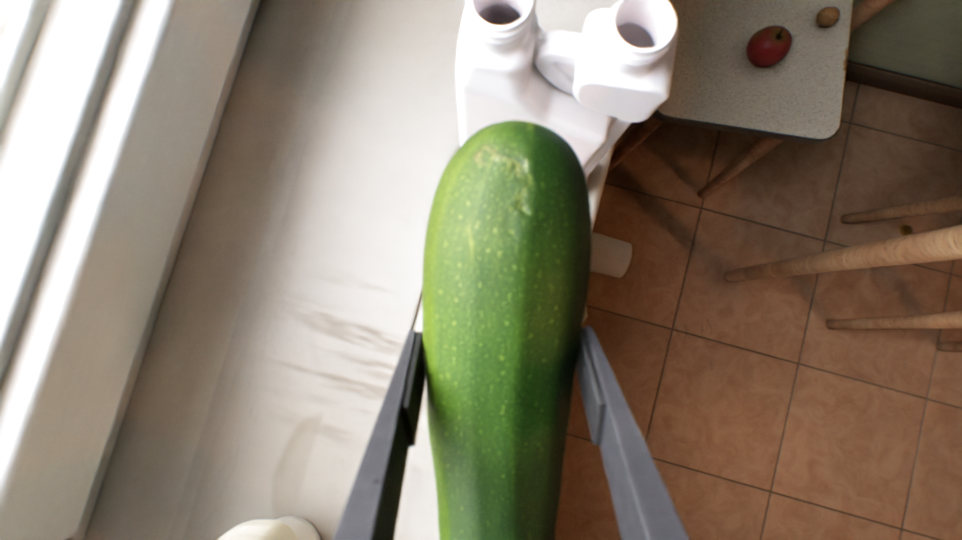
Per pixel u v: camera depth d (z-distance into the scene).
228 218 0.318
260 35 0.328
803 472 1.191
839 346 1.217
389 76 0.324
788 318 1.225
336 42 0.327
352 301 0.312
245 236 0.316
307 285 0.313
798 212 1.248
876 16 1.067
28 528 0.224
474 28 0.159
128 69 0.221
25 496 0.217
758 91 0.815
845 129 1.265
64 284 0.213
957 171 1.250
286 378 0.308
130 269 0.243
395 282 0.312
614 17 0.155
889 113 1.267
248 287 0.313
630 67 0.163
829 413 1.203
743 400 1.209
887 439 1.195
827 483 1.188
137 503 0.303
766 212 1.249
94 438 0.251
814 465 1.192
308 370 0.308
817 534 1.178
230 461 0.304
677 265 1.241
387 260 0.314
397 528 0.299
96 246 0.219
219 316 0.312
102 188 0.217
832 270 0.869
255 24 0.329
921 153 1.256
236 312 0.312
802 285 1.231
